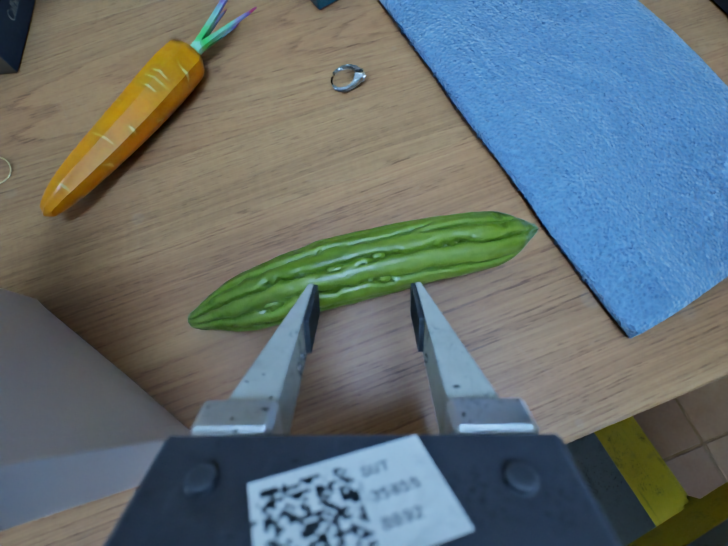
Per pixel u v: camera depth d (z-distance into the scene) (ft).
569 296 0.735
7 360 0.494
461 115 0.871
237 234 0.805
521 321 0.724
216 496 0.244
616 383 0.684
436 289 0.750
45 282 0.791
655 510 2.251
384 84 0.907
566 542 0.214
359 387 0.701
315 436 0.286
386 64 0.925
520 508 0.232
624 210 0.750
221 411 0.335
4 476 0.341
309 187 0.832
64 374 0.563
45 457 0.379
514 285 0.746
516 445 0.274
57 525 0.654
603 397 0.677
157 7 1.017
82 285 0.786
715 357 0.689
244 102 0.909
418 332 0.507
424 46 0.910
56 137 0.902
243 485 0.251
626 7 0.900
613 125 0.811
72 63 0.971
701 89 0.821
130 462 0.523
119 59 0.968
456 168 0.830
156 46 0.975
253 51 0.956
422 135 0.860
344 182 0.832
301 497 0.241
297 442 0.281
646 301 0.684
